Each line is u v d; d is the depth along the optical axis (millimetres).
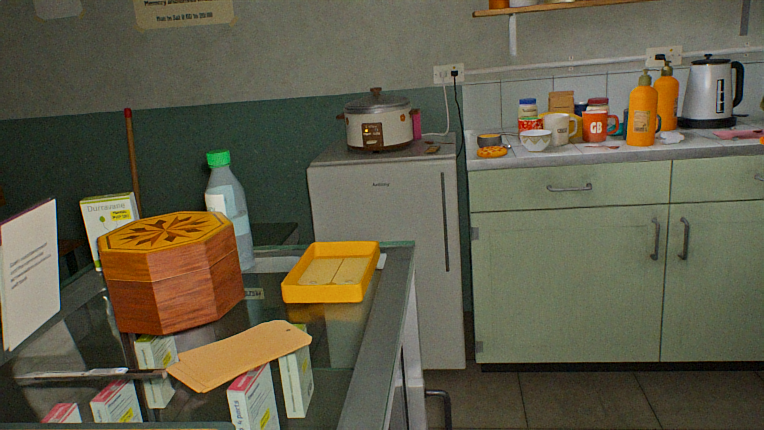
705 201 1795
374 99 2031
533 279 1917
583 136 1926
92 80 2488
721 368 2008
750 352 1904
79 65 2475
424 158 1933
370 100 2028
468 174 1843
